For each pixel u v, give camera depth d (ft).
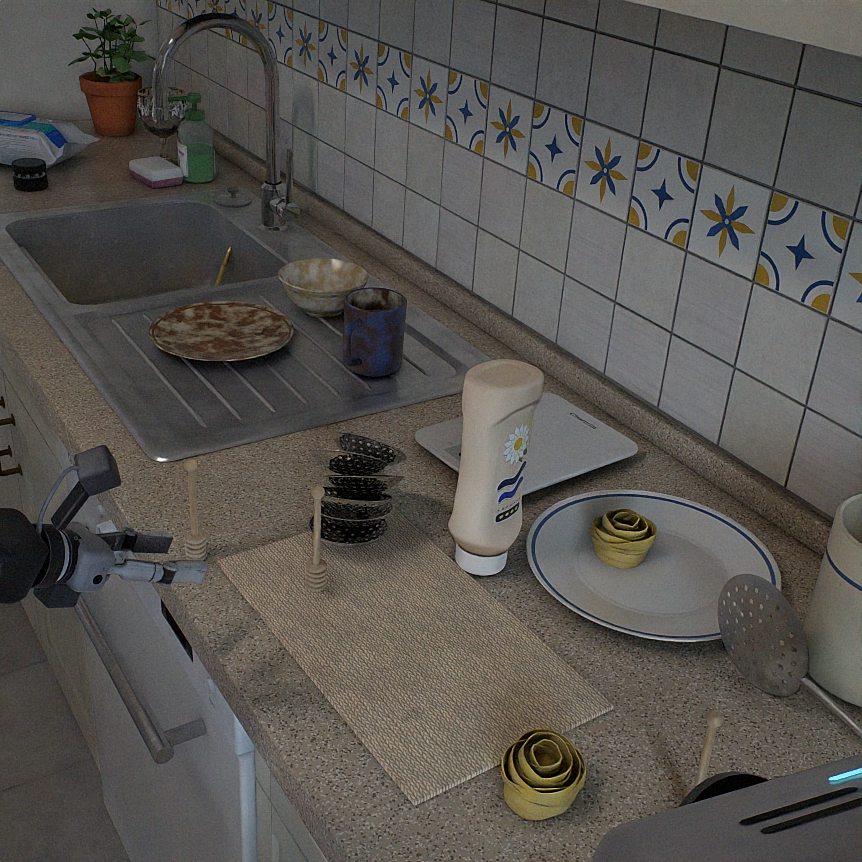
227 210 6.504
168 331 4.931
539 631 3.306
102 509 4.335
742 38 3.598
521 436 3.336
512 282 4.989
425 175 5.424
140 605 4.192
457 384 4.685
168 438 4.149
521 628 3.292
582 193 4.444
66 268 6.398
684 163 3.932
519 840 2.623
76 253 6.396
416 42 5.239
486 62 4.803
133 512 3.727
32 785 6.412
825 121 3.396
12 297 5.238
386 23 5.433
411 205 5.596
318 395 4.569
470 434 3.269
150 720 3.735
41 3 7.663
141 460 4.022
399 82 5.442
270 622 3.248
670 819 0.869
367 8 5.553
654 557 3.639
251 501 3.829
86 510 4.666
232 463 4.042
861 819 0.806
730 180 3.767
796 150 3.511
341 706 2.961
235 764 3.540
